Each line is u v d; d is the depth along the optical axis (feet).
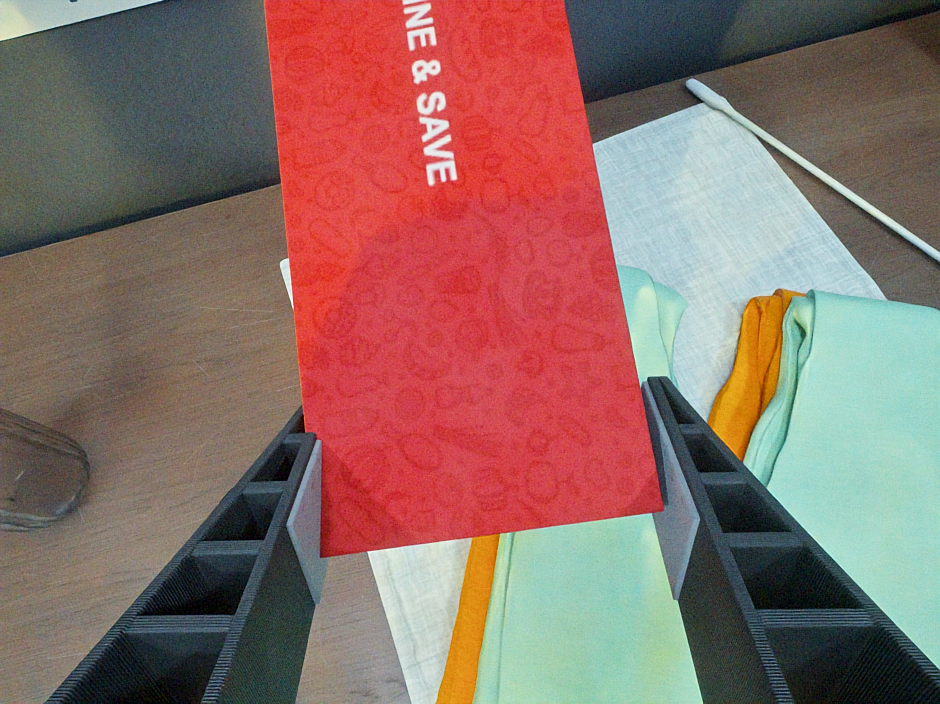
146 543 1.245
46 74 1.241
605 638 1.015
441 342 0.365
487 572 1.098
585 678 0.985
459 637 1.076
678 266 1.410
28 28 1.147
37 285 1.533
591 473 0.343
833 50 1.651
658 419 0.364
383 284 0.376
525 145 0.380
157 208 1.646
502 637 1.016
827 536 1.058
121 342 1.446
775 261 1.396
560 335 0.358
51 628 1.191
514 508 0.344
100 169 1.484
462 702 1.020
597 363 0.353
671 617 1.043
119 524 1.266
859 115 1.554
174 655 0.270
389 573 1.181
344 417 0.364
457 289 0.370
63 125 1.353
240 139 1.514
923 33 1.651
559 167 0.375
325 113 0.400
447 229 0.377
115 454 1.330
